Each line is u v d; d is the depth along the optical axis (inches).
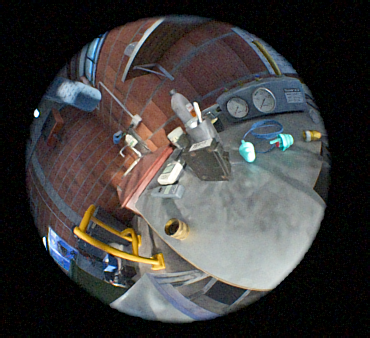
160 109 25.77
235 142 8.08
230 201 4.88
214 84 13.22
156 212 8.70
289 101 2.69
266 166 4.33
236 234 3.30
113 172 73.05
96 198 60.61
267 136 5.16
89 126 56.39
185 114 13.86
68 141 42.52
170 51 9.19
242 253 2.36
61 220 28.67
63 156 39.58
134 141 46.07
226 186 5.80
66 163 42.26
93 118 57.92
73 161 47.63
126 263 38.76
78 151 50.99
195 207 6.33
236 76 9.31
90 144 58.83
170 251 35.00
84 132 53.63
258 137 6.00
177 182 10.11
